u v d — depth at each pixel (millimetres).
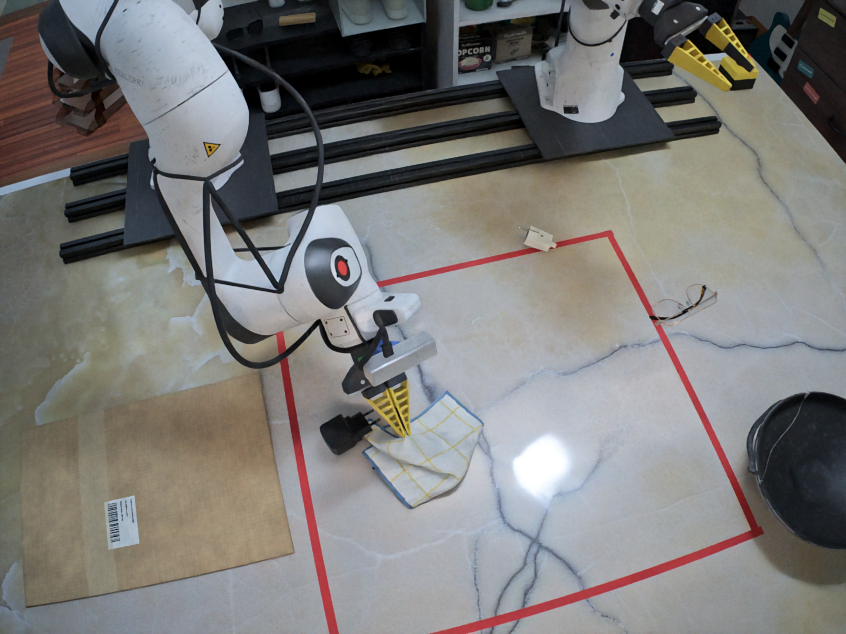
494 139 1326
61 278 1128
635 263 1142
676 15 744
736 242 1172
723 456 932
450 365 1027
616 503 896
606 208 1217
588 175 1268
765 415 892
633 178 1264
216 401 985
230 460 930
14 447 933
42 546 840
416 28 2194
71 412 973
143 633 783
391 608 816
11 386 996
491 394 998
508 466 931
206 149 642
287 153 1262
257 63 734
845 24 1890
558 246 1164
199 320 1075
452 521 885
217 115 631
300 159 1255
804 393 905
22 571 819
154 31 580
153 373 1016
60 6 604
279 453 942
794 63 2199
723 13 2224
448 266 1138
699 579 828
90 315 1081
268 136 1320
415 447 904
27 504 876
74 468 914
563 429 964
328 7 2122
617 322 1071
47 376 1009
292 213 1211
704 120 1329
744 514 879
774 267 1139
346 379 881
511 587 832
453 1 1933
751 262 1145
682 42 728
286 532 870
